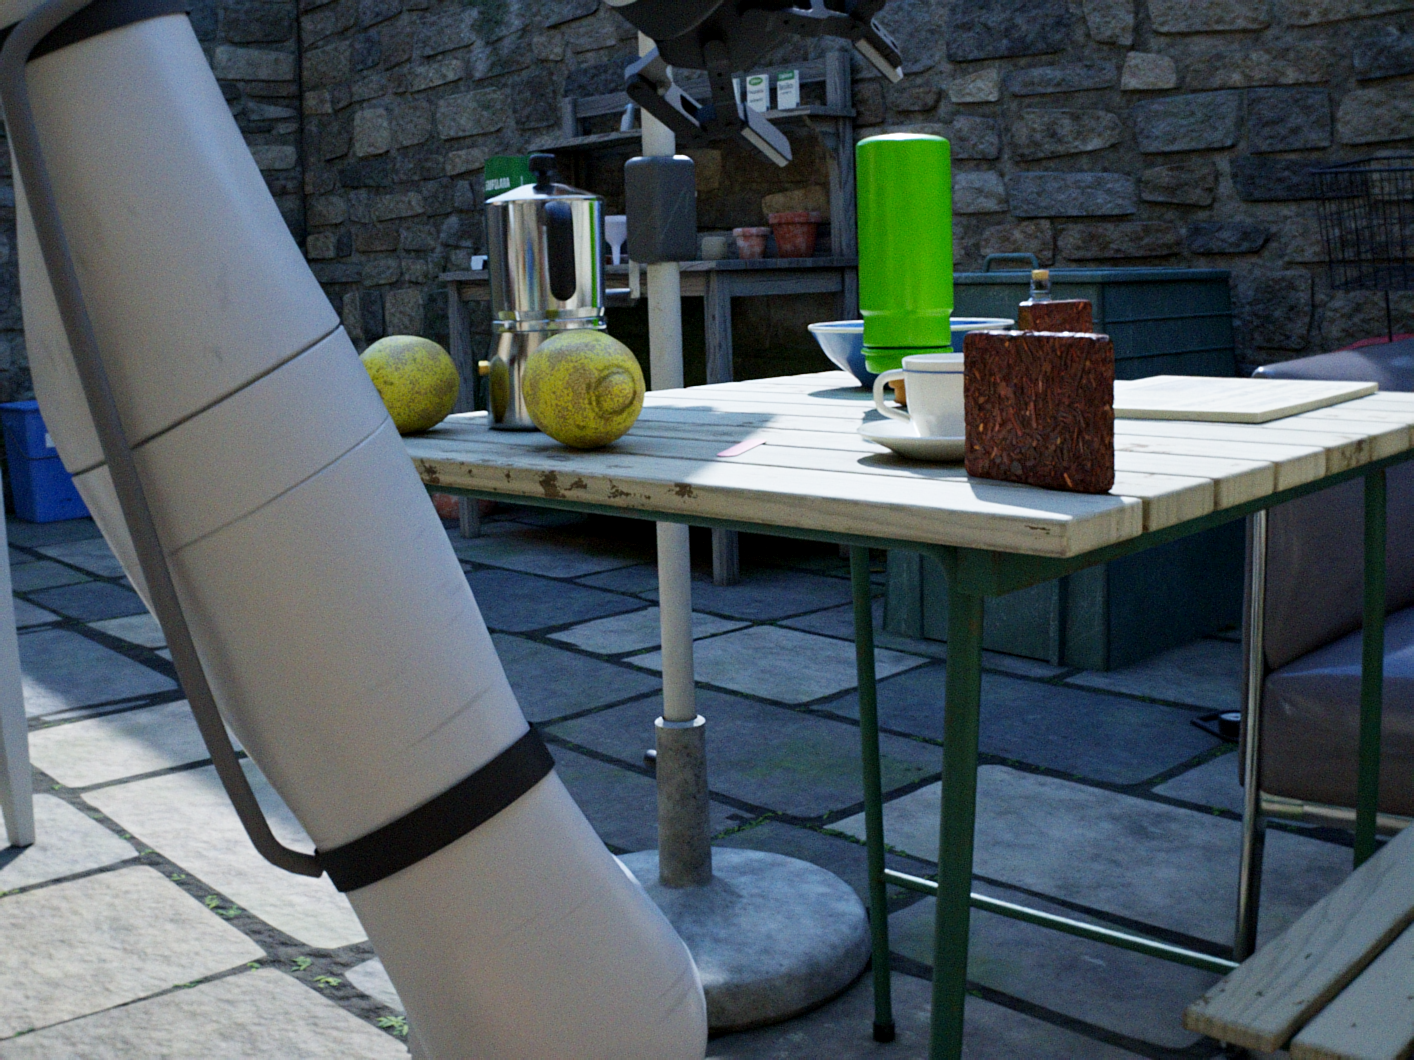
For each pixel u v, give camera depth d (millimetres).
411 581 441
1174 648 3309
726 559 4154
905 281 1186
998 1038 1654
